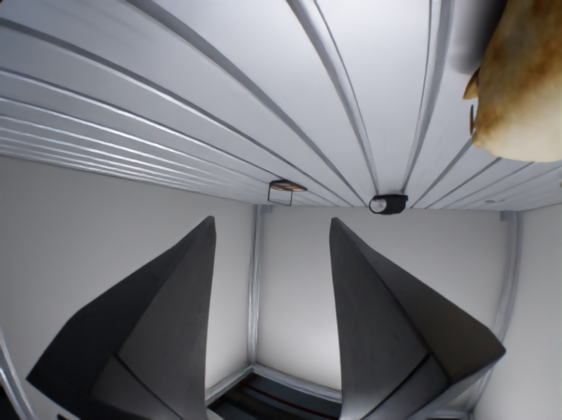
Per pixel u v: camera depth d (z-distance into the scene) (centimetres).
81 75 7.5
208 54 8.8
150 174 38.0
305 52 8.4
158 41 6.9
